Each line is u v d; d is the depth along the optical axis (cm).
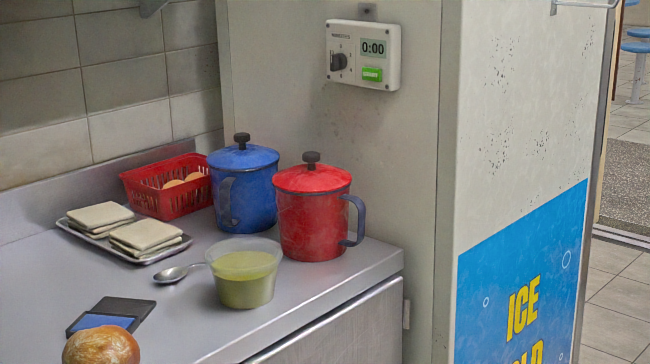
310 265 130.1
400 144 132.6
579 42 151.0
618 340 270.4
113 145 155.9
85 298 120.6
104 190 154.7
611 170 443.0
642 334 273.8
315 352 120.4
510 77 132.9
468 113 124.9
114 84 153.1
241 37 153.4
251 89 155.5
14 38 135.8
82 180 150.4
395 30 124.3
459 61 120.0
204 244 139.3
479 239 137.0
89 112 150.2
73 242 141.4
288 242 131.1
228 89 160.5
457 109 122.6
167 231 136.5
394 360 138.9
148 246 131.5
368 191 140.7
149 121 161.3
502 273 146.9
